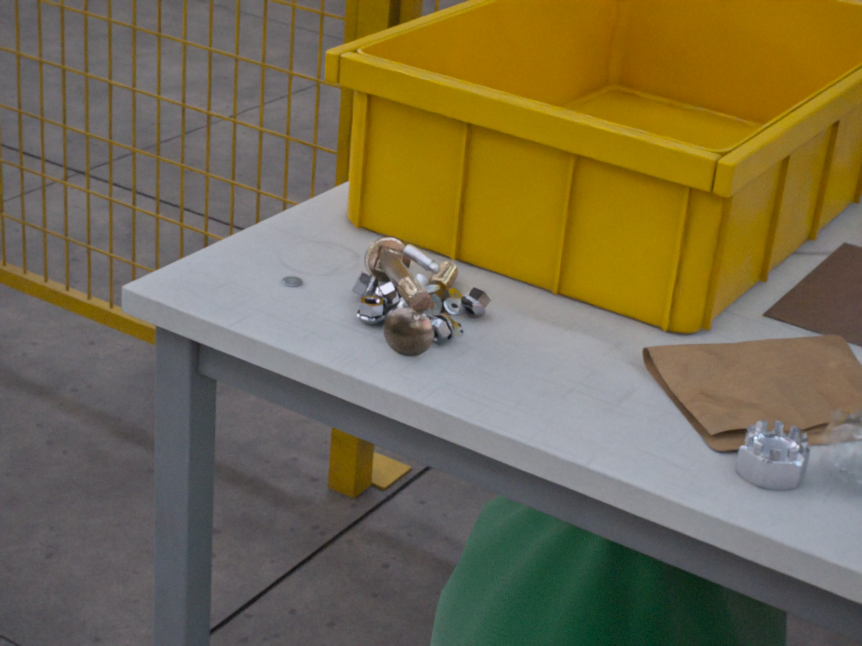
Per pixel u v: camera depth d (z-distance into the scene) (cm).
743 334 139.7
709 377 130.2
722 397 128.1
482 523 180.8
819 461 121.2
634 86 195.7
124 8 483.2
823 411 126.6
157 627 153.8
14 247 326.3
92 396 275.6
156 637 154.4
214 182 366.5
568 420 123.5
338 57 145.5
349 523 247.8
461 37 162.4
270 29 476.9
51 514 243.0
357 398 127.5
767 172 141.4
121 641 217.7
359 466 252.6
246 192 362.9
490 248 145.5
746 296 146.9
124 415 270.9
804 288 149.3
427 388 126.1
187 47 454.4
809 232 158.7
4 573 229.0
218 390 281.2
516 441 120.4
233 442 266.2
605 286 140.3
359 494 255.4
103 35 457.6
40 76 262.9
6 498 245.8
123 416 270.6
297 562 237.5
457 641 172.8
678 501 114.5
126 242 333.2
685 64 191.1
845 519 114.2
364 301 134.6
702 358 131.6
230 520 245.7
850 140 161.3
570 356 133.1
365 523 248.2
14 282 282.1
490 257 145.8
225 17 483.9
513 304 141.1
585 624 160.6
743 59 187.0
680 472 118.0
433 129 144.4
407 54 154.5
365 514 251.1
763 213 144.0
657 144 131.2
